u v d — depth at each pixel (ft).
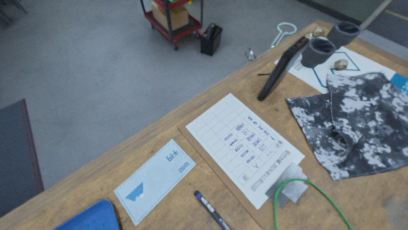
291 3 7.460
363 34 6.168
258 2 7.612
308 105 1.191
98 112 4.830
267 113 1.192
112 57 6.046
